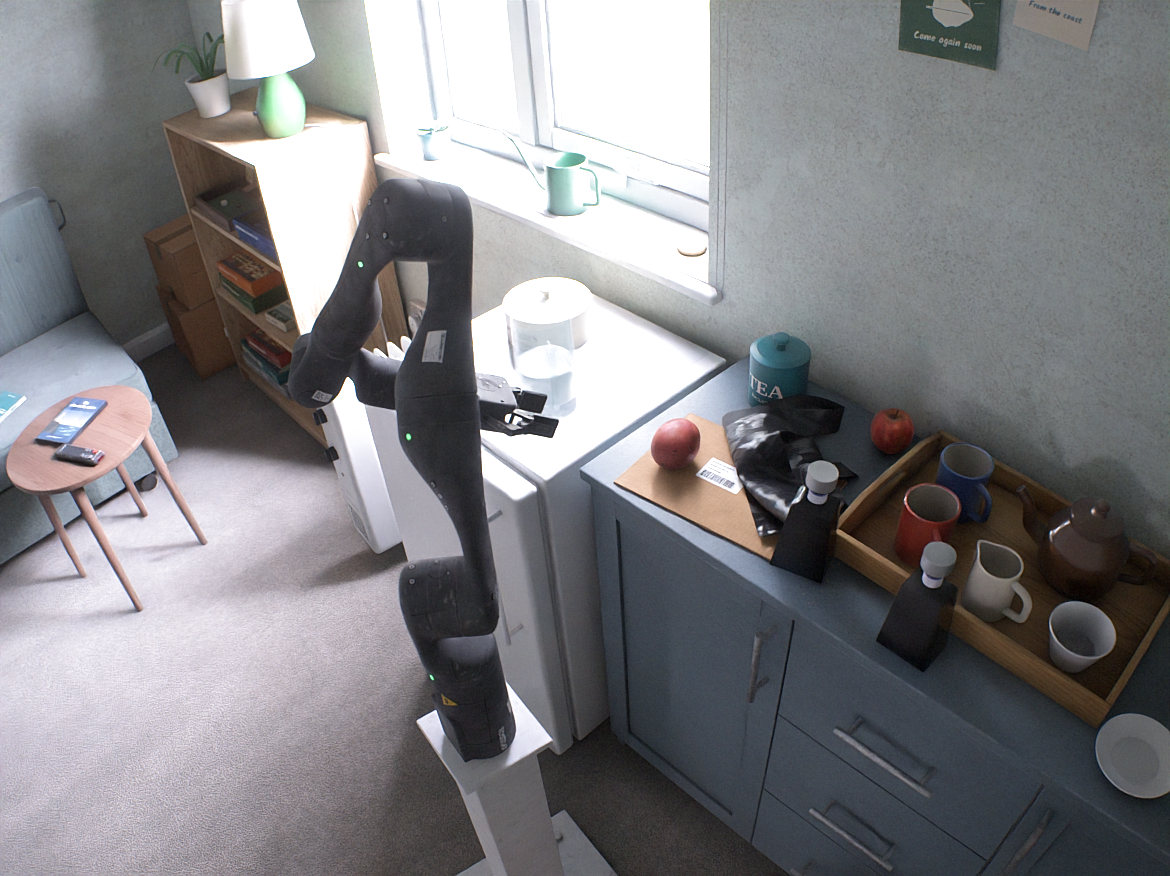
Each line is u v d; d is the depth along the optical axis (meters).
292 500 2.670
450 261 0.956
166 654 2.229
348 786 1.927
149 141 2.973
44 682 2.154
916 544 1.174
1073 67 0.939
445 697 1.052
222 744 2.014
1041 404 1.235
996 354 1.255
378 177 2.384
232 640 2.262
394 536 2.363
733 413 1.444
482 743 1.117
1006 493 1.303
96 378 2.504
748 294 1.588
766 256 1.507
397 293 2.599
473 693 1.042
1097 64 0.913
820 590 1.199
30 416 2.381
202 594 2.390
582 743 1.997
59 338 2.718
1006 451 1.327
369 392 1.166
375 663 2.194
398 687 2.136
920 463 1.344
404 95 2.207
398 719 2.065
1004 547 1.109
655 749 1.827
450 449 0.934
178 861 1.771
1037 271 1.132
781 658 1.280
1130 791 0.900
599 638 1.796
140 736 2.028
